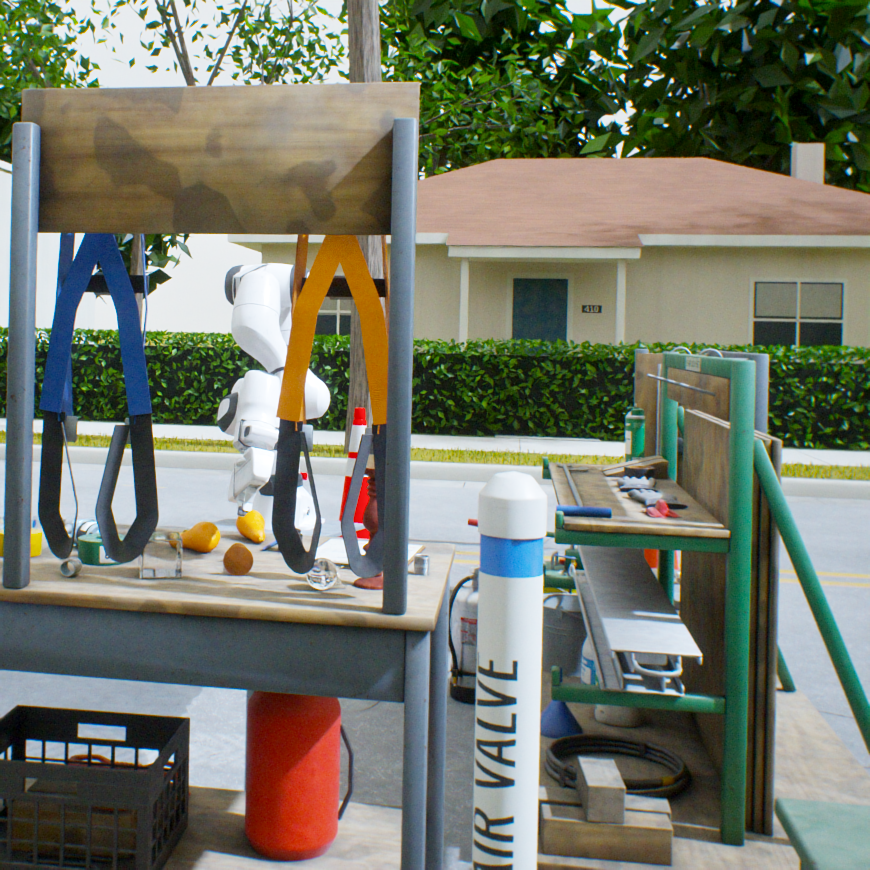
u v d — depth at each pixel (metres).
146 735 2.581
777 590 2.937
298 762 2.400
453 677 4.260
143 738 2.582
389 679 2.039
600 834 2.784
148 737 2.580
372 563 2.127
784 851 2.854
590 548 3.946
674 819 3.029
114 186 2.153
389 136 2.057
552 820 2.801
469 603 4.260
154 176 2.139
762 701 2.954
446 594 2.661
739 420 2.879
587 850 2.788
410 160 2.010
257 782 2.432
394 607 2.013
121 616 2.132
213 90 2.118
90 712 2.601
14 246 2.147
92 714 2.600
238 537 2.733
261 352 2.692
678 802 3.142
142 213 2.143
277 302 2.729
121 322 2.196
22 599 2.142
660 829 2.762
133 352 2.192
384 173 2.059
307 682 2.067
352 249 2.117
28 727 2.623
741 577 2.877
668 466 4.232
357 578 2.305
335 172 2.075
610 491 3.575
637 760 3.449
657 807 2.883
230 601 2.084
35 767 2.284
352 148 2.070
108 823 2.384
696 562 3.813
